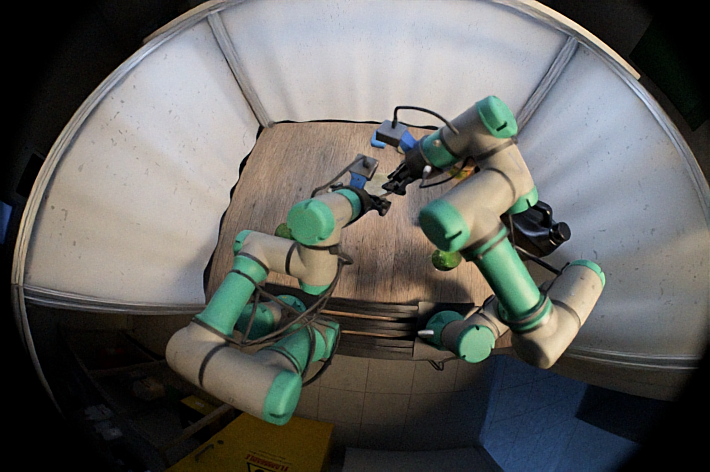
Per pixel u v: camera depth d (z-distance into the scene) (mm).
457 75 581
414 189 751
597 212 356
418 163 323
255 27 417
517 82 524
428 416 951
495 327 360
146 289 360
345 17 412
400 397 1023
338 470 672
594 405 681
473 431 857
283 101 782
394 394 1034
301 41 499
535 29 302
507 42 390
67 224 136
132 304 281
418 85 656
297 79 664
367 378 1083
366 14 402
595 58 222
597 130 312
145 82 248
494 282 198
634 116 177
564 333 150
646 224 186
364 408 996
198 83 432
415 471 596
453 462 642
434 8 347
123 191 284
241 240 310
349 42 505
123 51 527
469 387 1018
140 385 593
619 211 275
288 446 598
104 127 188
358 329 549
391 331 546
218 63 484
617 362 156
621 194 269
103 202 228
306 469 445
